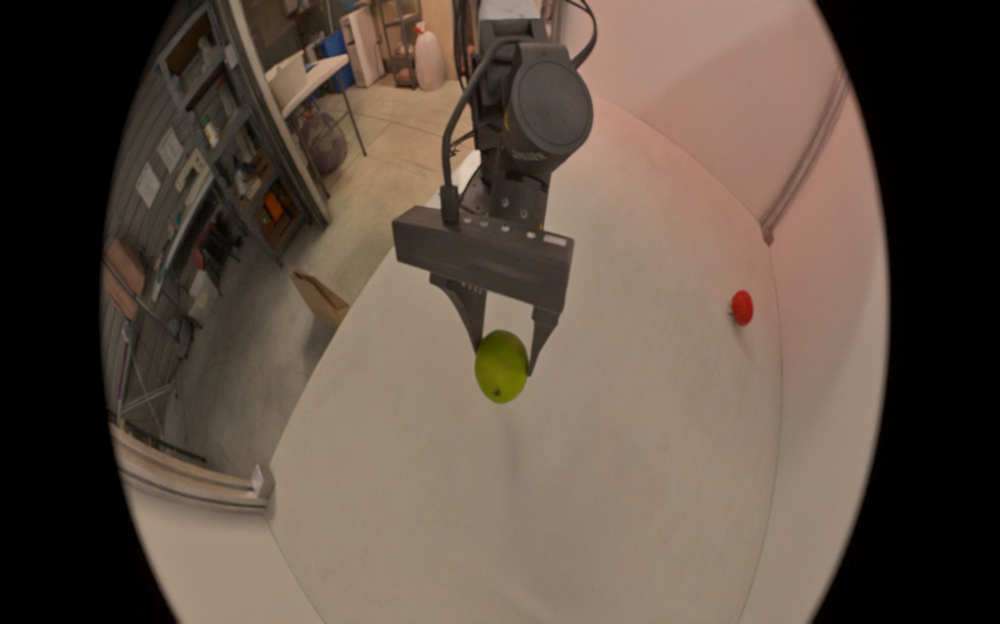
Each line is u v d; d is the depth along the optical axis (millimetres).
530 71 124
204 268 1090
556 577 251
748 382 319
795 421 215
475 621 229
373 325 402
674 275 421
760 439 269
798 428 199
